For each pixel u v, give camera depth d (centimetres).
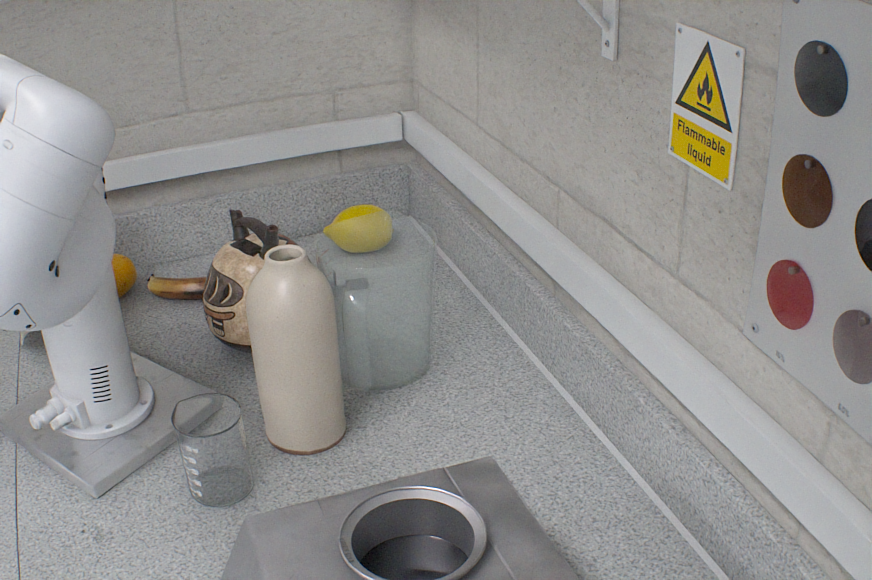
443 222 131.5
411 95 138.4
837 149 55.8
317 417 92.5
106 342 90.9
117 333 92.4
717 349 75.9
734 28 64.2
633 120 81.4
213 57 124.0
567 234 99.2
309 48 128.8
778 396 68.6
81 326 88.2
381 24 131.1
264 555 62.8
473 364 109.0
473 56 113.4
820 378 62.2
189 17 119.8
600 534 83.1
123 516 85.4
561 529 83.9
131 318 119.8
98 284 64.2
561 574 60.8
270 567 61.7
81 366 90.3
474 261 122.8
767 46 61.1
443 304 121.7
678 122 74.0
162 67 121.8
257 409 101.6
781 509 70.2
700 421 80.5
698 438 81.3
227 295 104.3
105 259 65.2
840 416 60.5
